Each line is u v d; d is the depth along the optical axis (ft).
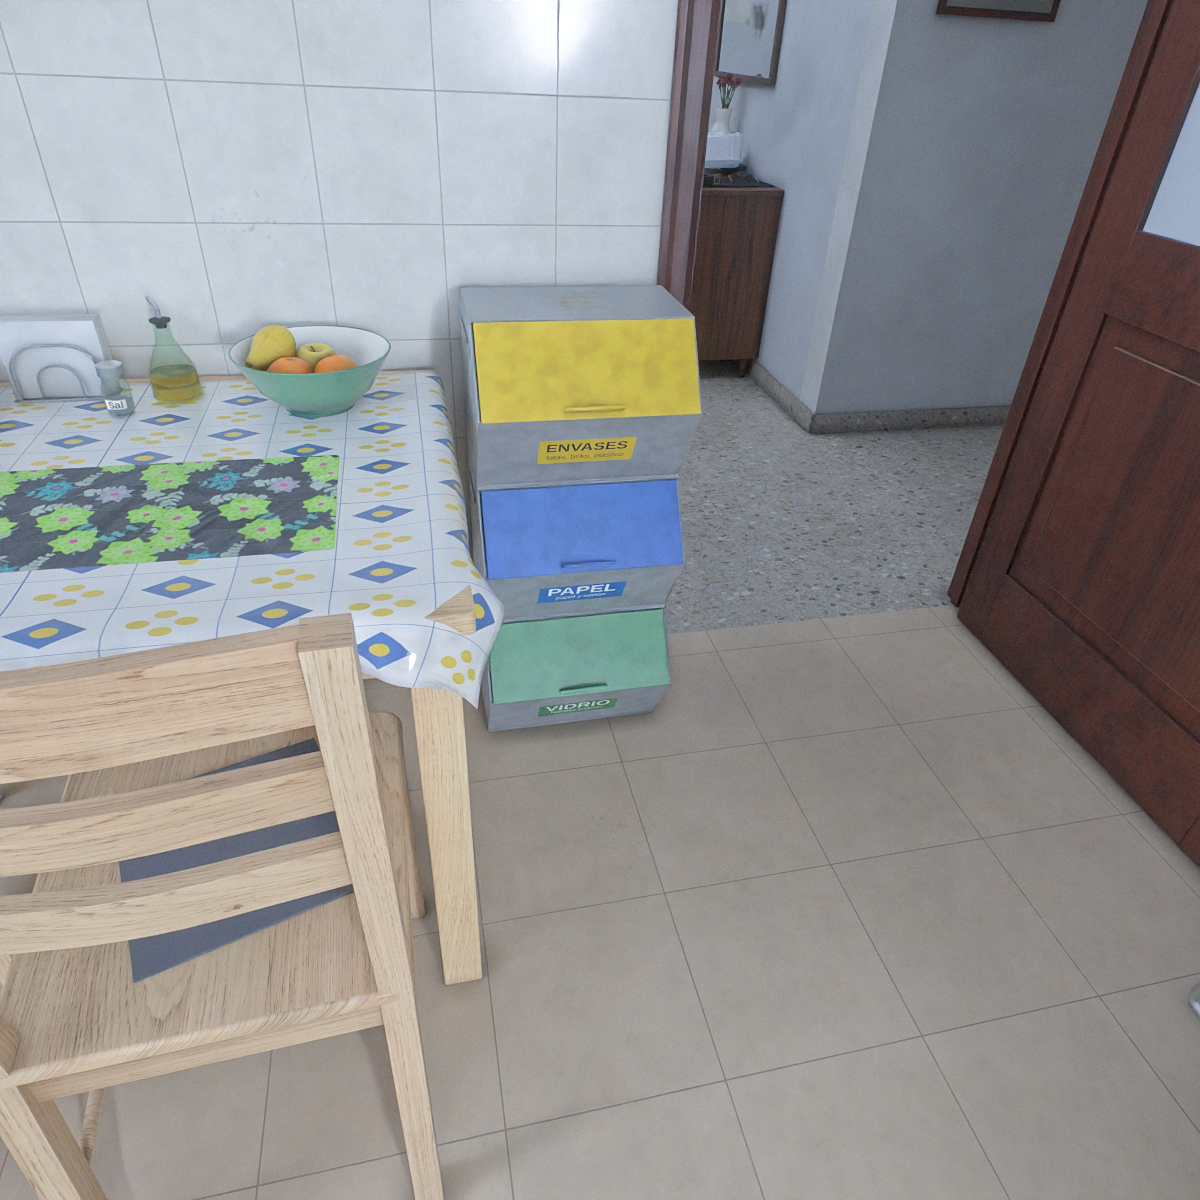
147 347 4.709
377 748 3.726
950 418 11.156
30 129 4.043
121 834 1.948
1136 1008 4.439
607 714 6.093
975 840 5.337
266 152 4.314
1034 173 9.543
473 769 5.642
